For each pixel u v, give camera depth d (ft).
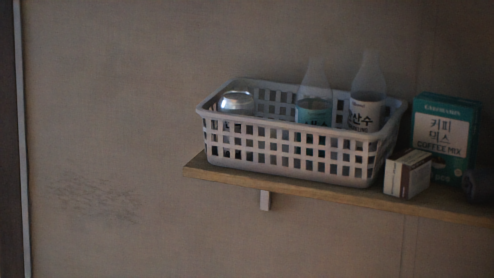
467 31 7.622
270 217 8.627
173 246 9.025
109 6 8.531
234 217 8.739
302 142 7.509
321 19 7.966
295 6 8.003
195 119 8.583
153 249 9.102
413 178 7.337
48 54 8.859
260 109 8.362
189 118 8.598
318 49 8.047
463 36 7.643
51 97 8.979
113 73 8.707
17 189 9.360
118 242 9.202
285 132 8.194
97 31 8.637
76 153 9.067
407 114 7.967
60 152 9.118
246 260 8.826
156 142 8.770
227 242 8.835
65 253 9.429
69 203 9.249
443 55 7.735
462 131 7.392
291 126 7.455
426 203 7.325
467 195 7.430
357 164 7.436
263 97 8.322
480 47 7.625
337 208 8.400
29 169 9.281
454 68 7.737
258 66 8.255
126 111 8.775
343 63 8.014
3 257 9.646
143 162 8.871
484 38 7.596
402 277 8.393
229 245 8.837
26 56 8.938
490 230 8.025
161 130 8.719
